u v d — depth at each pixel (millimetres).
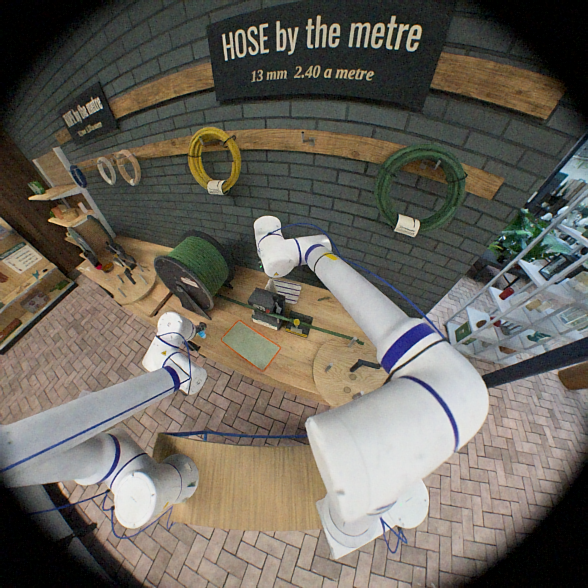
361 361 722
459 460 971
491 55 229
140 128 722
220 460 600
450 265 742
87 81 549
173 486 412
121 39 401
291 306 1132
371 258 920
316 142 586
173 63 462
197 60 446
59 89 597
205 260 864
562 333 882
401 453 119
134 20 351
